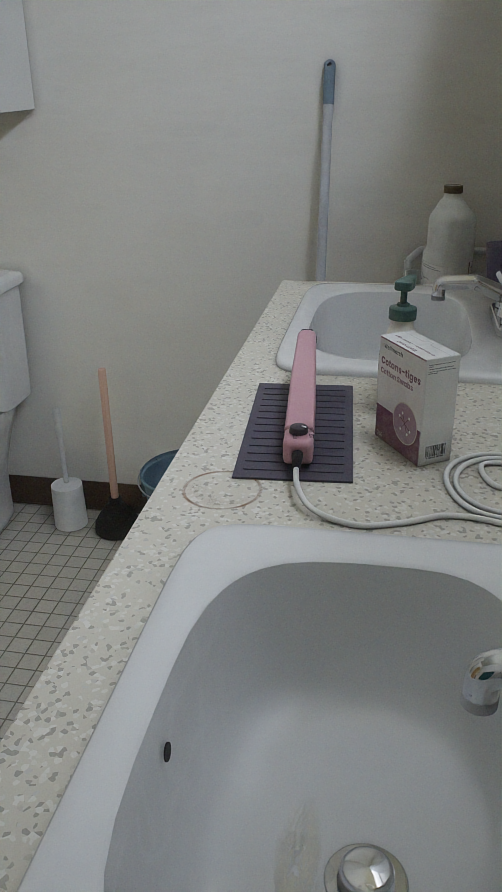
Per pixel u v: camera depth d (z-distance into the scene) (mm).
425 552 689
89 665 582
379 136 1872
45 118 1998
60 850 428
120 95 1940
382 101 1837
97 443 2392
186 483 837
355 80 1828
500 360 1135
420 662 697
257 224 2016
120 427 2353
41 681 567
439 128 1840
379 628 699
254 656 696
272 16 1802
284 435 862
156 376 2257
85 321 2223
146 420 2326
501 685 452
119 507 2325
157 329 2194
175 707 572
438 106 1820
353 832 599
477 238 1932
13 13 1846
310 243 2013
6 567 2206
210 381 2233
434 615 682
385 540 707
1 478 2343
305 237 2008
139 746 500
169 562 703
